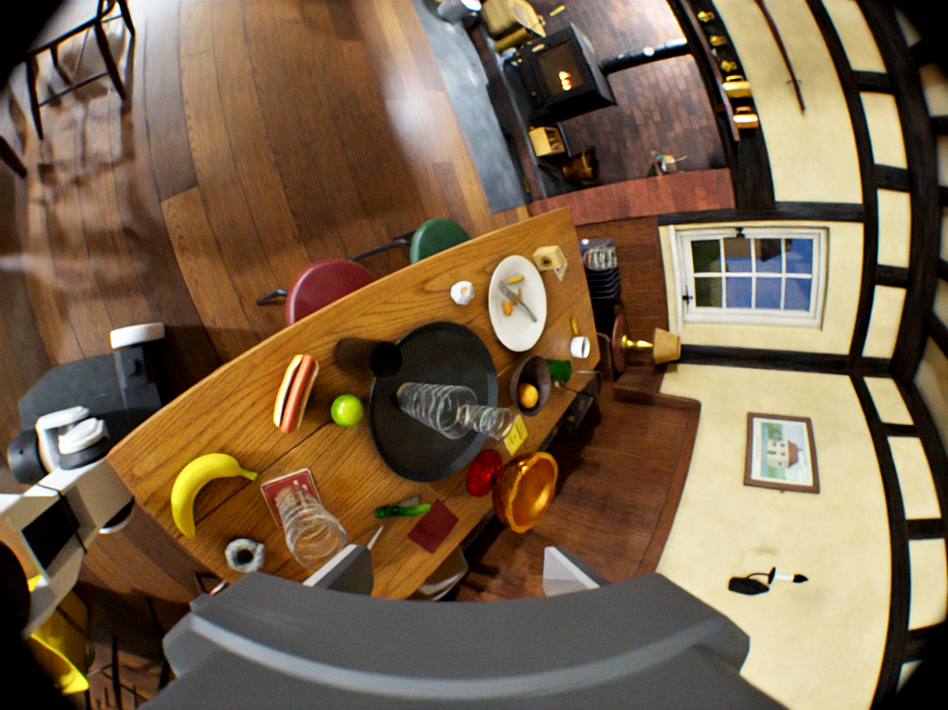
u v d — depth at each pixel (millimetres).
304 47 823
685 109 1537
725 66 788
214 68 568
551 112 1755
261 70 726
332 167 1088
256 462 385
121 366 459
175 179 620
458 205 1639
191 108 571
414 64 1285
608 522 1094
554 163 2163
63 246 308
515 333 845
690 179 1355
